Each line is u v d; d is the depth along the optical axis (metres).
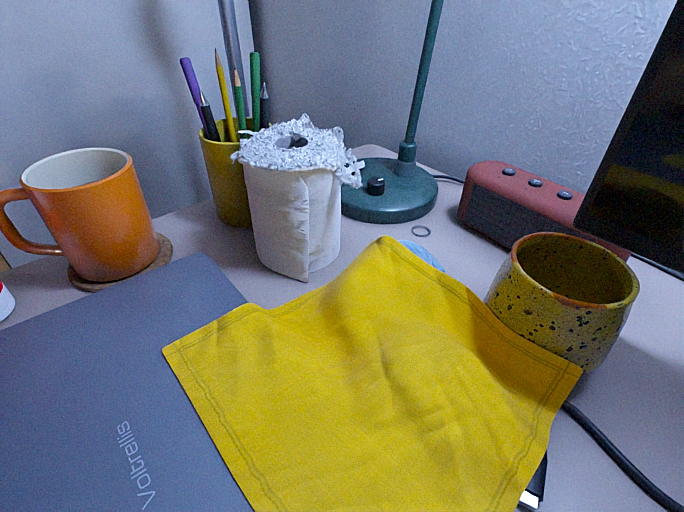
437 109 0.542
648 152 0.241
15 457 0.210
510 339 0.256
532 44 0.418
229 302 0.303
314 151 0.316
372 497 0.195
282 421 0.226
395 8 0.527
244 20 0.750
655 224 0.254
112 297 0.306
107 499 0.194
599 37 0.372
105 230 0.316
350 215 0.442
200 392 0.240
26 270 0.367
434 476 0.202
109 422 0.226
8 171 0.621
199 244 0.403
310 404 0.234
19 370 0.253
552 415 0.250
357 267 0.323
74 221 0.302
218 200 0.414
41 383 0.245
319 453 0.212
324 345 0.295
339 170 0.335
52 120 0.627
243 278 0.362
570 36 0.389
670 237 0.251
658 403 0.266
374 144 0.667
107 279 0.343
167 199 0.823
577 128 0.419
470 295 0.298
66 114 0.635
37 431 0.221
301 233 0.331
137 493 0.196
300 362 0.259
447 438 0.212
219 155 0.373
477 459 0.208
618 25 0.358
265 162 0.303
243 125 0.358
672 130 0.228
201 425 0.225
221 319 0.287
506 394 0.241
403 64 0.554
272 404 0.234
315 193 0.319
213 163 0.383
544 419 0.246
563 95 0.416
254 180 0.315
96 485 0.199
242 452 0.212
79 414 0.229
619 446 0.242
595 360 0.245
